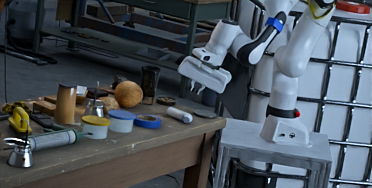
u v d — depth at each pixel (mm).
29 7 8658
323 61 4875
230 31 3709
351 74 4951
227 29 3705
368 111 5015
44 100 3807
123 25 10029
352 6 5279
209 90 7551
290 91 3938
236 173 5125
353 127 5026
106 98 3775
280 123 3948
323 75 4931
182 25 9603
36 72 7877
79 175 3279
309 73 4918
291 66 3832
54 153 3201
